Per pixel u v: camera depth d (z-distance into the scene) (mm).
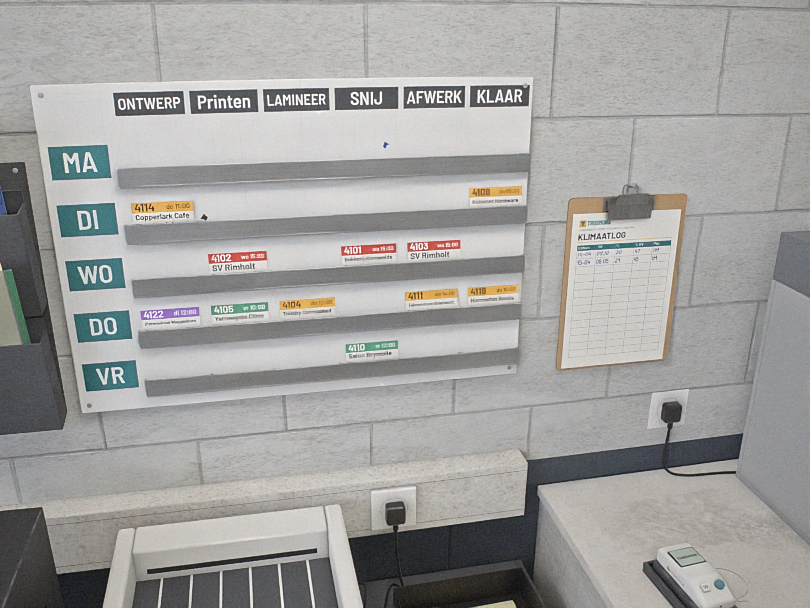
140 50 1108
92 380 1253
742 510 1457
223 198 1196
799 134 1388
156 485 1360
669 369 1510
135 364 1260
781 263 1383
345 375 1336
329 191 1228
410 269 1292
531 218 1333
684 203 1379
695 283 1452
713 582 1187
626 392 1507
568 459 1534
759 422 1477
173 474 1360
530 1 1202
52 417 1220
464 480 1433
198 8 1105
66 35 1080
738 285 1475
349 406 1387
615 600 1234
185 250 1212
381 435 1422
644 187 1358
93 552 1321
